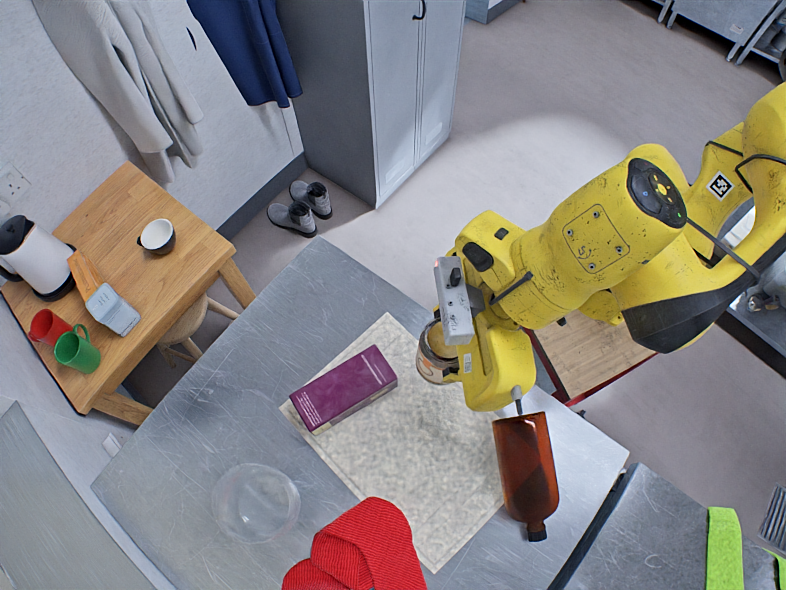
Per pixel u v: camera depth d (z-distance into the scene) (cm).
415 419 75.4
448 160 216.5
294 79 148.6
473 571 64.9
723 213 58.3
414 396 77.0
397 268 190.9
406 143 186.8
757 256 34.7
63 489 64.3
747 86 257.0
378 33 125.1
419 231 198.7
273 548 66.6
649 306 37.7
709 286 35.8
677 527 64.9
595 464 71.6
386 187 196.9
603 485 70.0
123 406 108.7
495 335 43.6
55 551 59.6
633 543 64.4
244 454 73.2
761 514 141.2
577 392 88.9
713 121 236.8
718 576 60.0
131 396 155.4
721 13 248.0
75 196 117.9
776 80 262.7
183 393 77.7
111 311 90.9
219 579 64.0
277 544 66.9
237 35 129.2
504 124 227.9
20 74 83.5
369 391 71.2
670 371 169.4
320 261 89.1
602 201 32.0
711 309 35.1
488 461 72.1
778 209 34.0
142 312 102.3
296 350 81.3
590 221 32.8
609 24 279.9
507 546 66.4
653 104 240.2
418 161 208.3
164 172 133.3
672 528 64.9
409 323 83.3
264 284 188.4
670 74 255.9
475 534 67.5
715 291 35.5
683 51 270.7
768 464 149.6
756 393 163.3
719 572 60.3
